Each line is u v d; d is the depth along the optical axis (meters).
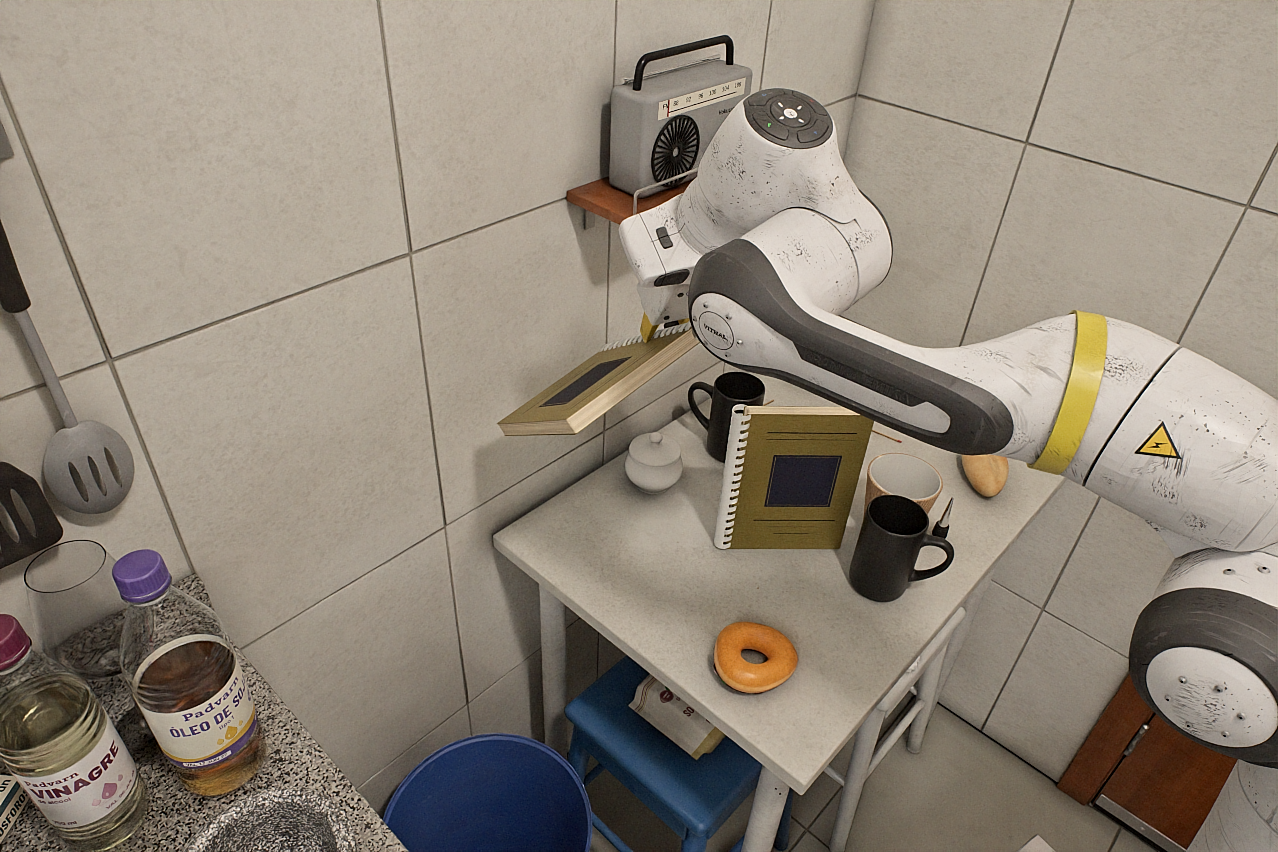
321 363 0.888
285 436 0.896
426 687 1.293
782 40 1.221
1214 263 1.185
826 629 1.120
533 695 1.556
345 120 0.787
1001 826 1.702
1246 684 0.484
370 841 0.746
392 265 0.898
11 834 0.736
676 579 1.176
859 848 1.654
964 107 1.327
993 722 1.832
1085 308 1.331
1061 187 1.280
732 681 1.014
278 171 0.762
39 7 0.585
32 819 0.747
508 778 1.403
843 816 1.581
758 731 0.997
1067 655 1.629
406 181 0.864
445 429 1.070
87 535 0.784
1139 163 1.195
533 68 0.918
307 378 0.883
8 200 0.622
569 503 1.286
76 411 0.726
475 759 1.364
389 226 0.874
